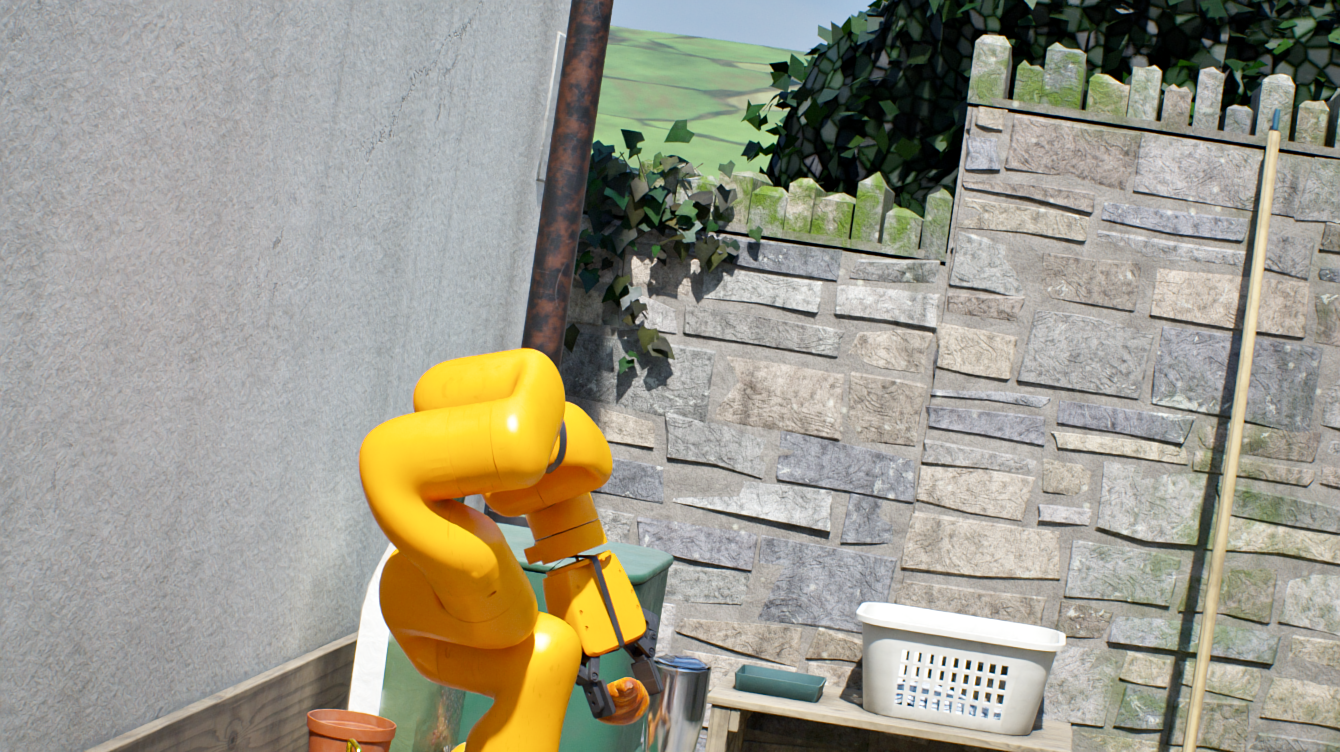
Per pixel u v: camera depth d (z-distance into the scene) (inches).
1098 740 236.94
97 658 99.42
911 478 238.66
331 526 131.11
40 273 88.22
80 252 91.67
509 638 98.44
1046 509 236.75
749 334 240.25
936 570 238.41
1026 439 237.03
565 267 163.39
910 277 238.23
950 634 223.25
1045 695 237.44
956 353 237.68
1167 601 235.40
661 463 242.07
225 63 104.19
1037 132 236.08
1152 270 235.21
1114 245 235.65
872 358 238.98
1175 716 235.66
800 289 239.58
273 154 112.46
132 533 101.56
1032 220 236.42
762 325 240.09
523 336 164.33
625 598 111.19
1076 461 236.63
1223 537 225.05
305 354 122.06
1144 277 235.33
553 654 100.65
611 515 242.73
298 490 124.23
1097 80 235.76
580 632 109.17
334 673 131.95
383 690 127.14
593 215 240.80
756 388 240.54
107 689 101.02
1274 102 233.26
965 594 238.12
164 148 98.69
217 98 103.91
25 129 84.92
